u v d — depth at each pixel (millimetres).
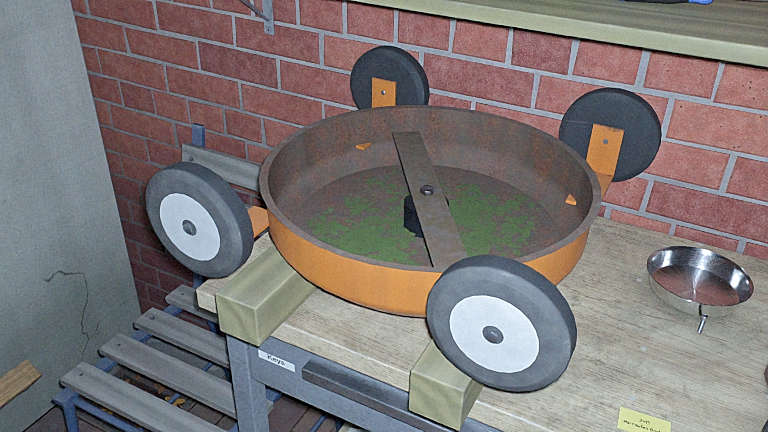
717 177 1124
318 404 1079
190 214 870
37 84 1647
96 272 1977
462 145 1248
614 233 1200
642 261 1129
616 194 1222
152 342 2200
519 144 1183
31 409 1901
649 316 1011
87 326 2003
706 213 1161
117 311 2098
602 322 997
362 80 1308
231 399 1416
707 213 1160
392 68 1264
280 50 1432
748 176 1100
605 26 834
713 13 880
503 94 1236
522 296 678
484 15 901
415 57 1286
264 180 987
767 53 766
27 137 1661
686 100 1094
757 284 1082
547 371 708
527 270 686
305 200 1133
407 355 931
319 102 1448
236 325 939
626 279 1086
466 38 1219
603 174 1152
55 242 1819
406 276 822
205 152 1574
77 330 1973
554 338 683
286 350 1053
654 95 1114
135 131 1782
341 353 949
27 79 1620
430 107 1226
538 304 674
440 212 990
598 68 1132
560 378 900
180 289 1722
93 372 1476
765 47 766
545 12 873
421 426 938
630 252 1151
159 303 2116
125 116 1773
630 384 894
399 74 1262
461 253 903
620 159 1136
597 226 1218
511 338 710
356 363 943
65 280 1884
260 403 1195
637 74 1111
